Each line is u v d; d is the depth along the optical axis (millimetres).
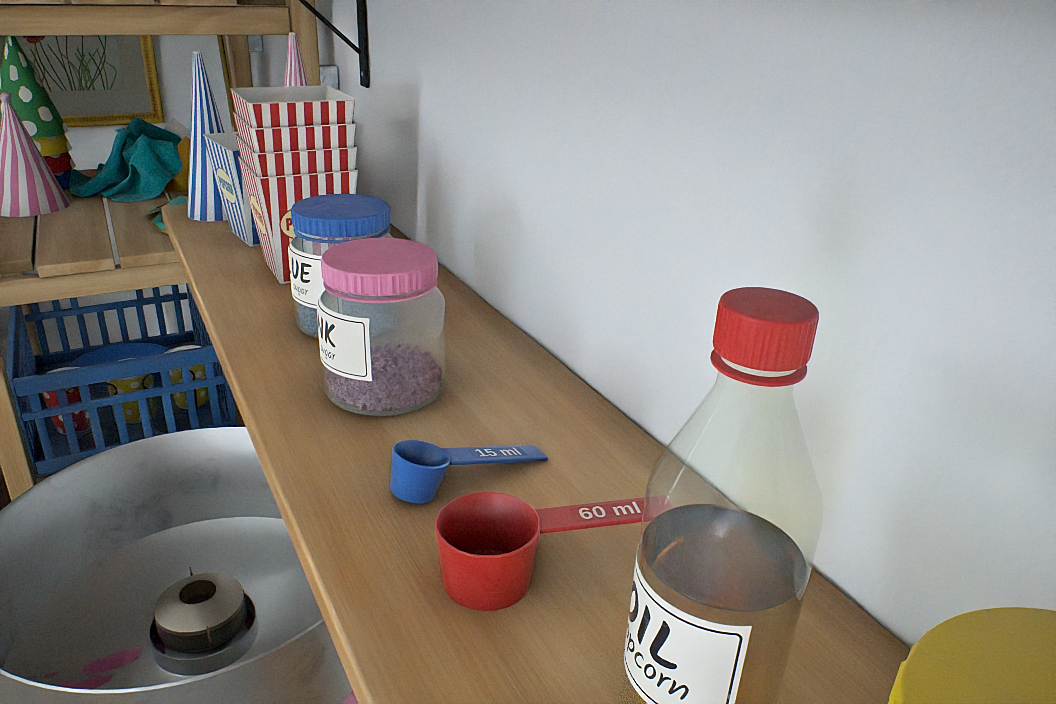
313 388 598
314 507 469
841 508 419
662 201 507
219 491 1175
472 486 494
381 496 481
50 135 1271
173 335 1587
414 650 374
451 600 405
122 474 1095
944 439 357
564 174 608
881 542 399
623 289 564
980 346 334
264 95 779
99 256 1035
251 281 788
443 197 830
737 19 423
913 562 384
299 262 645
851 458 407
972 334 336
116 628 1014
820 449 425
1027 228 308
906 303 362
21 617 981
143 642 995
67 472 1033
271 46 1422
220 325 692
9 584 959
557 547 446
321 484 489
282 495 479
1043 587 327
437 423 560
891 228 362
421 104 839
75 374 1152
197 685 752
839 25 367
